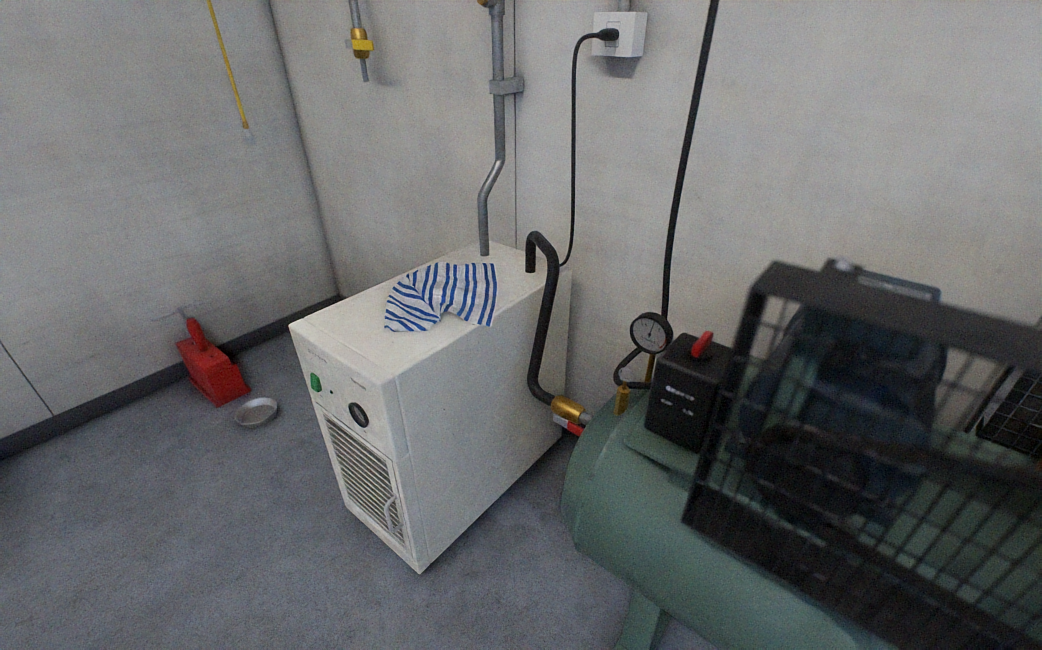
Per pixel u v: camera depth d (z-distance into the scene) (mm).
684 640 905
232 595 976
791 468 452
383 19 1128
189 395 1487
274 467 1251
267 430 1361
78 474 1232
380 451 822
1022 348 309
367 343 789
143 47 1203
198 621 934
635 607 809
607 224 981
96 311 1317
